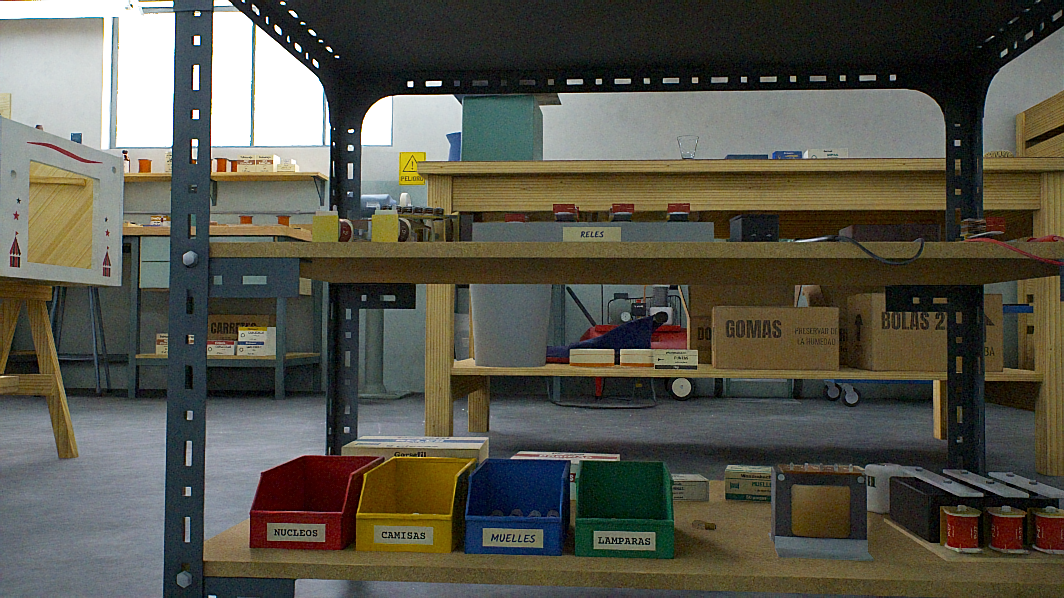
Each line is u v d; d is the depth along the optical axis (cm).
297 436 313.5
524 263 96.5
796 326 253.7
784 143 516.9
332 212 98.2
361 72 146.2
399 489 110.7
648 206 251.8
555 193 253.9
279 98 551.3
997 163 240.6
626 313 484.5
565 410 419.3
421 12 117.1
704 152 520.1
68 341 545.3
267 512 95.0
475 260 92.7
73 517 179.5
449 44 130.3
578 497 95.0
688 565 89.5
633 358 263.1
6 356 263.5
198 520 89.9
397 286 144.6
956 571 88.0
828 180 248.3
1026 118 496.0
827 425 362.0
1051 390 240.1
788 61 137.4
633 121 523.8
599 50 132.6
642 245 87.9
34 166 269.5
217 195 541.2
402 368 529.4
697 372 248.9
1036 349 245.9
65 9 504.5
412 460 110.5
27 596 127.3
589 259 90.2
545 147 527.2
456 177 256.2
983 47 131.2
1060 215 241.3
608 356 262.2
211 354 474.4
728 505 120.1
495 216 292.9
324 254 90.2
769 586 85.9
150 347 541.3
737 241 94.1
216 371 537.8
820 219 324.8
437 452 123.0
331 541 94.7
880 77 140.0
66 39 551.6
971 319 138.0
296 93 550.6
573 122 526.4
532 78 144.1
